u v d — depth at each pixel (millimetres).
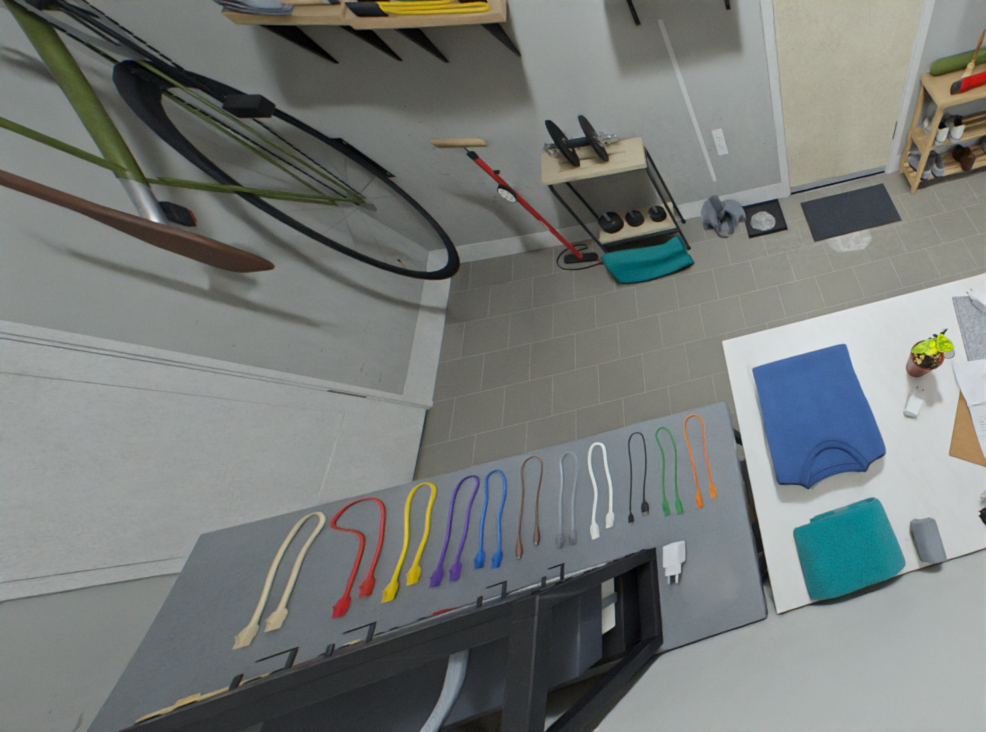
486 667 390
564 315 1726
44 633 832
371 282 1490
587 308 1740
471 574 561
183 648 543
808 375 622
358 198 1286
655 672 462
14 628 815
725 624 522
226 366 1089
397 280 1586
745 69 1396
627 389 1558
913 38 1472
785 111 1580
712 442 634
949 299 742
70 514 878
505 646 397
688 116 1490
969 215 1907
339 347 1328
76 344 933
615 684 398
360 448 1296
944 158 2085
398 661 322
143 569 912
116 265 1015
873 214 1927
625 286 1788
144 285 1035
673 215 1759
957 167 1954
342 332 1350
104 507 906
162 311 1042
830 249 1846
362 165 1376
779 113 1570
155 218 922
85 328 953
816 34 1362
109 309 985
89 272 983
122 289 1008
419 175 1465
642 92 1375
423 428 1511
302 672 323
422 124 1322
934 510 576
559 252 1889
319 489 1182
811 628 450
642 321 1701
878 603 468
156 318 1031
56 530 864
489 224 1712
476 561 558
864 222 1906
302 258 1322
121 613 889
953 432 624
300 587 565
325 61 1158
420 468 1443
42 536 853
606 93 1351
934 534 514
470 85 1253
